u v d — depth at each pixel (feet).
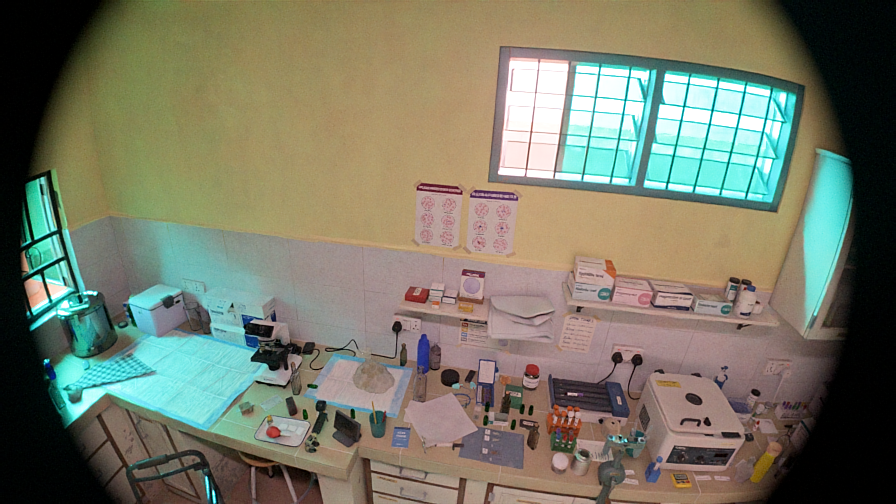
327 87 5.025
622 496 4.240
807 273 4.120
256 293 6.563
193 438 5.501
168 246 6.600
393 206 5.485
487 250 5.443
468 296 5.557
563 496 4.636
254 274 6.412
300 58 4.936
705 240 4.804
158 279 6.977
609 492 4.068
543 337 4.898
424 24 4.513
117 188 6.411
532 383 5.731
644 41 4.112
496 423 5.143
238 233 6.160
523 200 5.094
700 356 5.394
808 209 4.191
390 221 5.583
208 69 5.232
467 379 5.946
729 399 5.561
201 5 4.889
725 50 3.939
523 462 4.573
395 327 6.021
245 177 5.785
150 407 4.886
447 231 5.448
